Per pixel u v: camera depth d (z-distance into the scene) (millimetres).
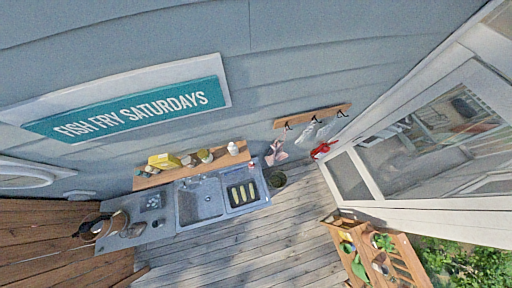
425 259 1593
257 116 834
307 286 1725
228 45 415
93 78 379
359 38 513
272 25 396
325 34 460
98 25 286
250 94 649
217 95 536
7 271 722
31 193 888
